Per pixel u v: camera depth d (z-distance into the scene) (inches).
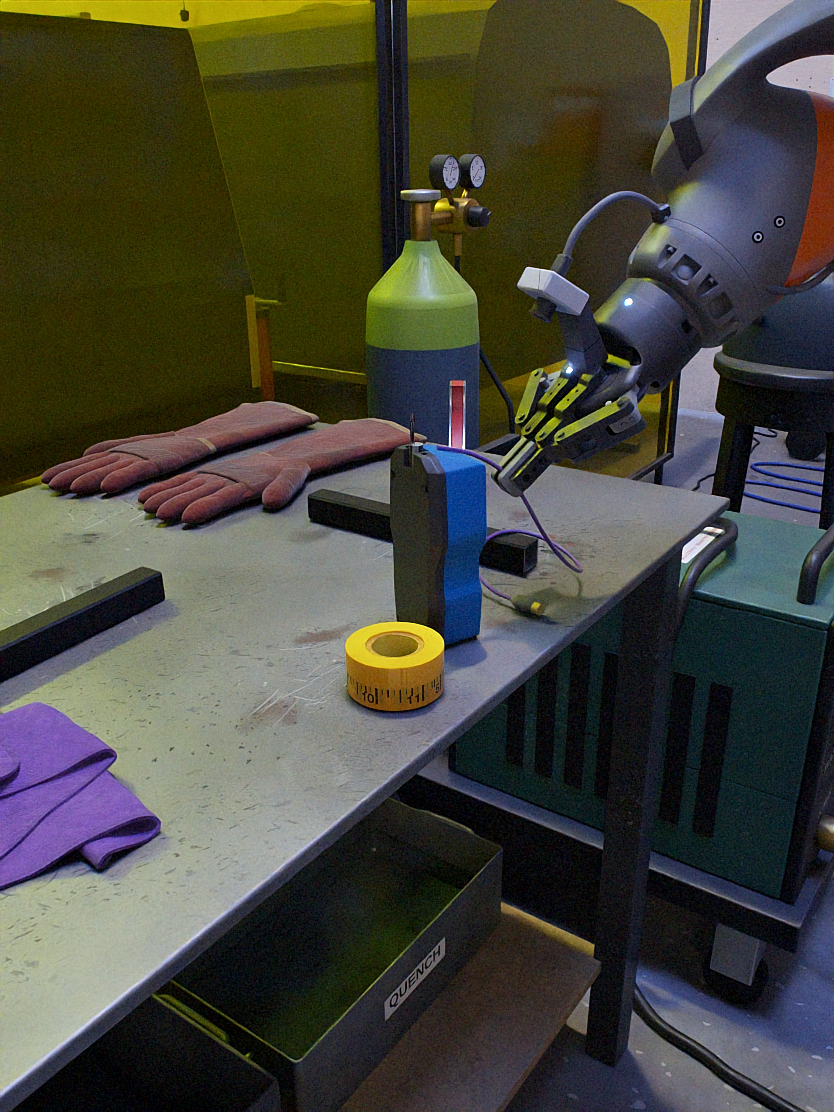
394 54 67.53
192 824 20.41
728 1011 53.41
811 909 50.57
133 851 19.61
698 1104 48.05
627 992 48.68
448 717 24.17
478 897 47.39
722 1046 51.26
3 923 17.73
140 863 19.27
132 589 29.45
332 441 44.37
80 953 17.05
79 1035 15.47
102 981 16.46
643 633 40.41
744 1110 47.64
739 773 49.50
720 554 51.71
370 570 32.70
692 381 175.65
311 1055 37.64
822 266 27.30
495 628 28.62
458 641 27.90
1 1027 15.54
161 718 24.29
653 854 54.29
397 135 69.59
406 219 71.80
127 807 20.10
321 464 41.76
